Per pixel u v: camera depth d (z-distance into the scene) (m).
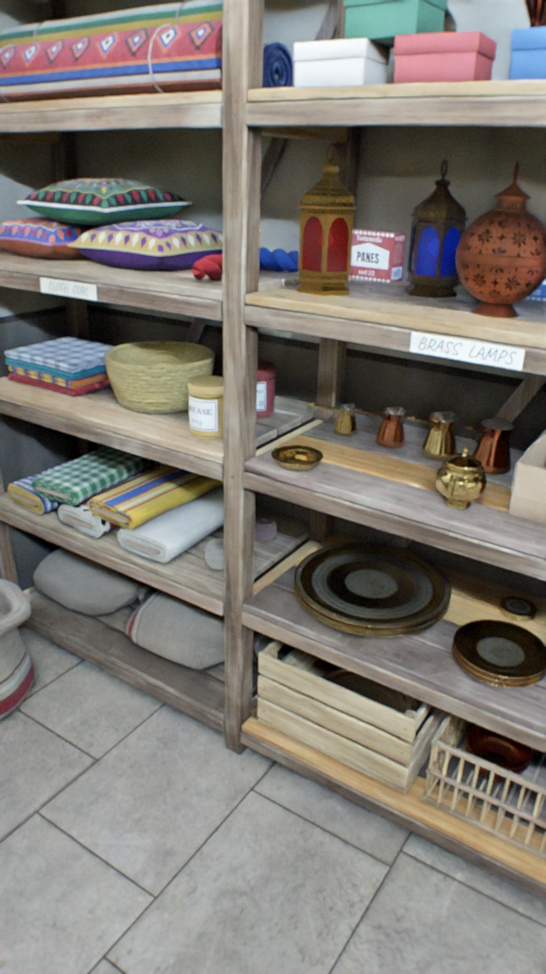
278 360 1.978
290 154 1.742
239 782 1.841
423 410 1.782
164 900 1.527
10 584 2.051
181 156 1.924
